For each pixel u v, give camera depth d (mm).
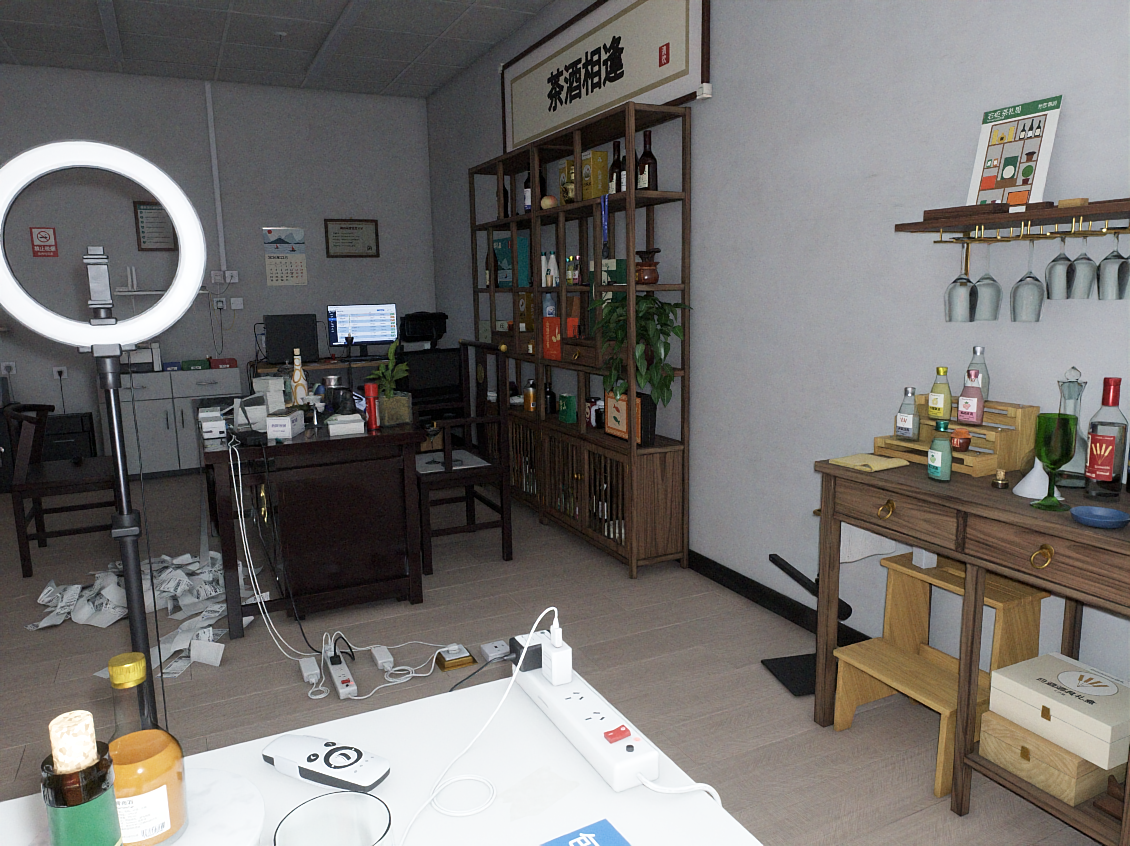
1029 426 2061
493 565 3712
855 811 1938
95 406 5764
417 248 6620
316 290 6317
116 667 676
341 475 3106
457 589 3425
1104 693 1760
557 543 4011
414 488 3202
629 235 3256
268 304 6177
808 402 2852
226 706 2495
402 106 6409
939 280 2323
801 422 2893
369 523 3181
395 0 4273
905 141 2385
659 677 2620
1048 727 1755
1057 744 1739
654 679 2608
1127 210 1625
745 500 3226
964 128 2208
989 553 1779
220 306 5992
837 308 2688
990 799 1972
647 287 3327
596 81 3962
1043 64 1998
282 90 6010
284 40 4911
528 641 969
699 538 3543
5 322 5460
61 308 5590
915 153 2357
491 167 4730
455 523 4390
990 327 2191
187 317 5944
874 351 2562
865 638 2692
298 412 3115
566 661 990
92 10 4326
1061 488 1875
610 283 3468
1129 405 1888
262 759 906
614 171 3551
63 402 5652
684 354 3454
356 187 6341
